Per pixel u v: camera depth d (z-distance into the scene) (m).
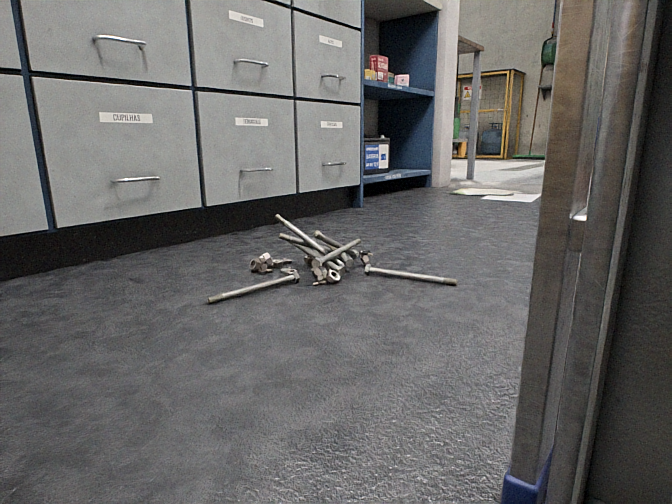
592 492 0.199
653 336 0.172
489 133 5.962
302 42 1.340
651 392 0.176
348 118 1.577
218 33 1.103
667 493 0.180
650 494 0.184
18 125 0.798
